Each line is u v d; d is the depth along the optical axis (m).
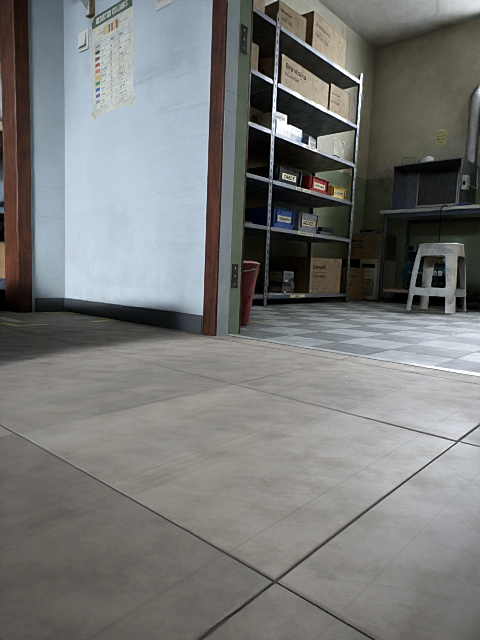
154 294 1.956
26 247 2.247
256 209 3.508
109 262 2.156
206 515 0.469
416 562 0.406
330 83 3.844
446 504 0.513
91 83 2.172
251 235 3.864
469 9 4.340
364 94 5.056
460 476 0.587
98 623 0.324
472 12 4.386
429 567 0.400
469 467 0.616
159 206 1.906
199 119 1.732
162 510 0.475
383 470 0.596
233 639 0.314
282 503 0.500
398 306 3.938
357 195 5.165
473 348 1.686
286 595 0.358
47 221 2.323
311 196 3.778
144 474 0.555
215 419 0.768
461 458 0.646
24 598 0.346
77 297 2.353
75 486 0.518
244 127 1.733
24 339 1.486
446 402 0.934
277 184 3.345
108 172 2.124
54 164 2.322
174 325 1.865
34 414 0.758
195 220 1.774
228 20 1.623
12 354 1.239
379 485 0.553
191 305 1.812
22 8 2.140
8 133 2.215
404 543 0.434
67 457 0.595
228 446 0.653
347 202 4.097
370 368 1.243
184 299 1.837
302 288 3.930
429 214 4.230
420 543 0.435
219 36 1.632
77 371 1.071
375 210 5.220
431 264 3.721
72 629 0.318
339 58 3.897
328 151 4.647
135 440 0.661
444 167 4.519
